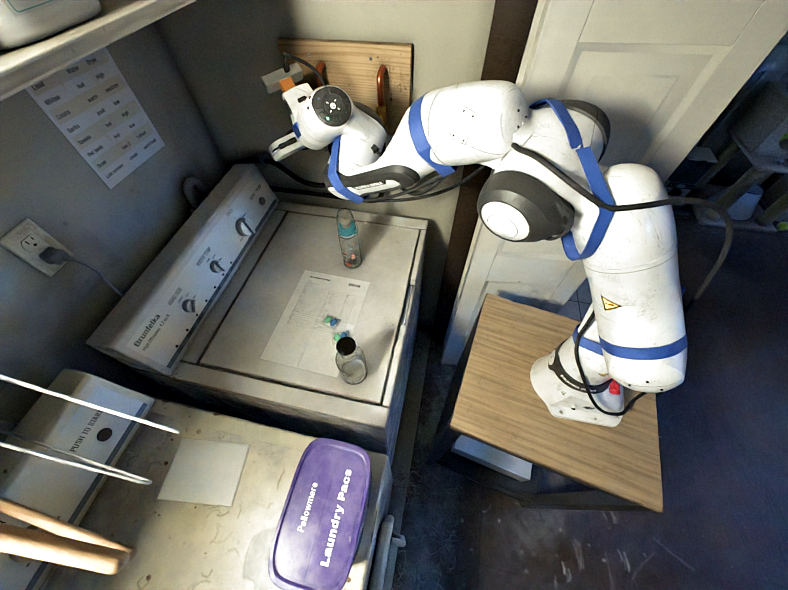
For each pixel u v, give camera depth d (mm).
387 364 779
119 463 666
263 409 848
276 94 896
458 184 606
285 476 645
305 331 838
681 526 1287
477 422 758
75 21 346
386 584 1212
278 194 1218
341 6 699
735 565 1211
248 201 1009
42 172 635
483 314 931
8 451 548
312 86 838
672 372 442
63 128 656
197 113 990
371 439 863
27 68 297
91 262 755
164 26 811
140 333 710
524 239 408
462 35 694
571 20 490
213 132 1048
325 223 1077
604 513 1321
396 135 499
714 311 1868
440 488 1391
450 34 698
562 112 395
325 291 912
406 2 669
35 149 618
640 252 381
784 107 1806
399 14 688
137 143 817
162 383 871
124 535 594
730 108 2173
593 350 609
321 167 1070
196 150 1011
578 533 1285
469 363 845
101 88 714
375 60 755
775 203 2125
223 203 922
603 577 1205
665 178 688
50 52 311
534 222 376
